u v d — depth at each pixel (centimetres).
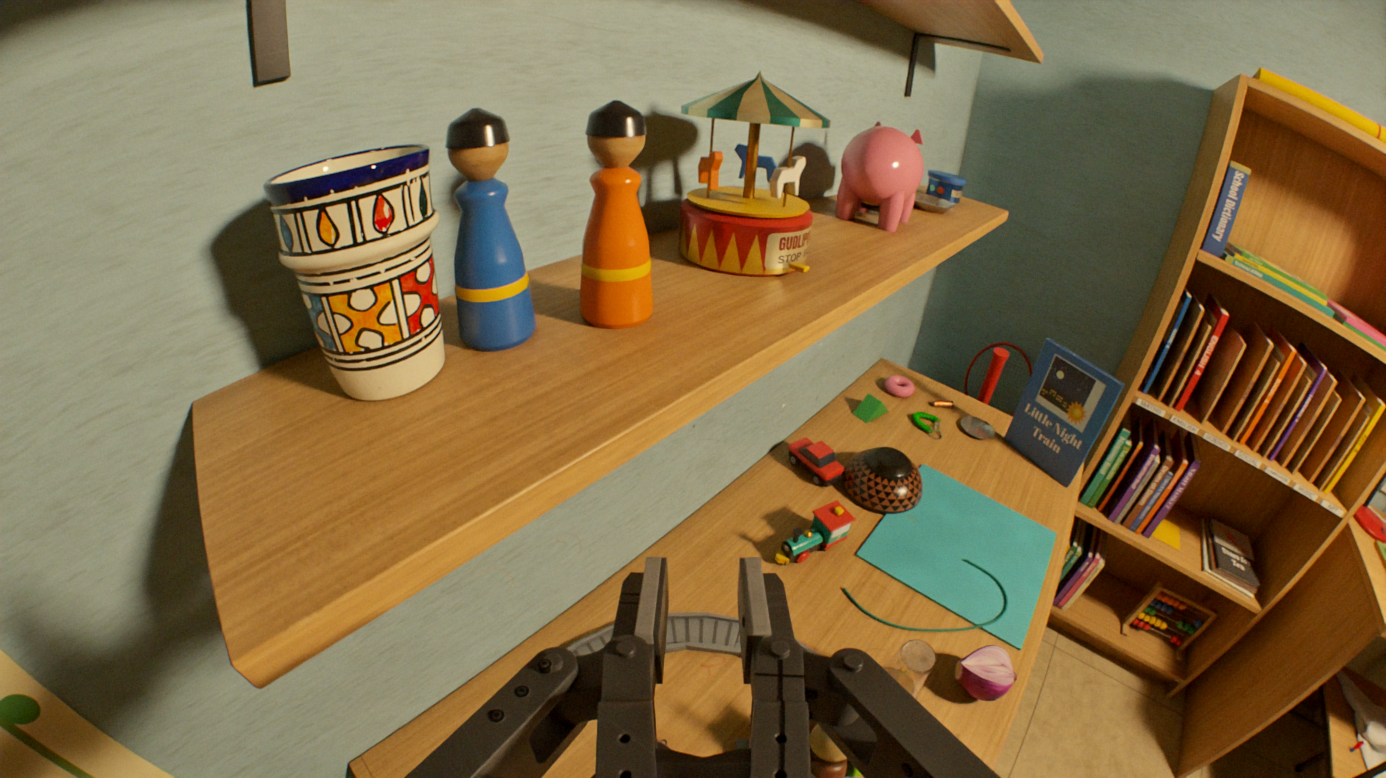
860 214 61.8
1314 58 47.4
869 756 10.8
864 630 62.5
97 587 17.5
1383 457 48.7
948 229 61.4
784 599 14.8
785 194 38.6
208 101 16.3
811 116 33.7
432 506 18.0
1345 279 59.5
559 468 20.5
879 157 50.5
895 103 75.4
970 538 75.9
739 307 34.5
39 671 13.2
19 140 8.5
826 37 54.0
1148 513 94.8
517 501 19.1
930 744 9.2
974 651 54.1
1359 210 52.0
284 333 25.4
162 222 16.9
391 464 19.6
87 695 16.5
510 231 25.8
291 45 18.4
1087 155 95.8
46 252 11.7
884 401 108.4
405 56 23.9
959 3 43.3
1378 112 40.5
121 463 18.3
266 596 13.3
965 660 53.7
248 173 19.9
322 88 21.1
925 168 98.1
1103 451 96.6
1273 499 85.7
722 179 51.8
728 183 52.9
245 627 12.1
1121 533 98.8
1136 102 82.2
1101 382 77.0
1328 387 57.6
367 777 39.5
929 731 9.6
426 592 42.8
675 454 67.8
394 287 20.5
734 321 32.7
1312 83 50.3
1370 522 56.1
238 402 21.8
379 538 16.3
